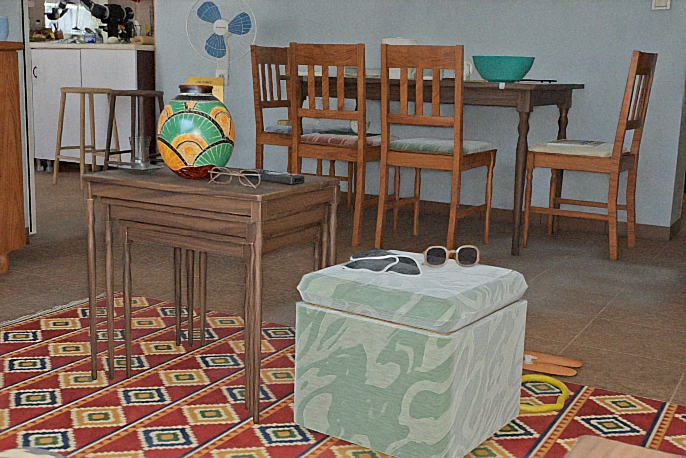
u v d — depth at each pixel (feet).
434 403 5.411
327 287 5.804
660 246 13.431
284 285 10.337
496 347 5.885
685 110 13.786
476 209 12.631
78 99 18.944
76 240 12.557
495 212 15.170
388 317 5.551
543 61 14.377
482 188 15.233
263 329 8.529
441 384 5.372
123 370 7.282
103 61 18.427
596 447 1.612
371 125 16.127
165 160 6.479
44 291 9.749
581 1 13.936
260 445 5.923
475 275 5.990
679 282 11.102
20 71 11.745
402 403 5.553
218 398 6.733
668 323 9.233
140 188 6.476
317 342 5.896
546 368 7.617
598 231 14.335
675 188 13.834
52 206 15.396
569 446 6.060
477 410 5.761
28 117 12.410
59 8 23.105
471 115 15.134
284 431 6.162
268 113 17.217
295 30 16.630
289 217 6.515
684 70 13.331
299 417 6.084
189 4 17.776
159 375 7.191
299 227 6.803
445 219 15.288
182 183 6.343
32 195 12.640
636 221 14.020
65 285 10.035
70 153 19.308
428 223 14.835
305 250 12.347
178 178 6.611
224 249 6.402
